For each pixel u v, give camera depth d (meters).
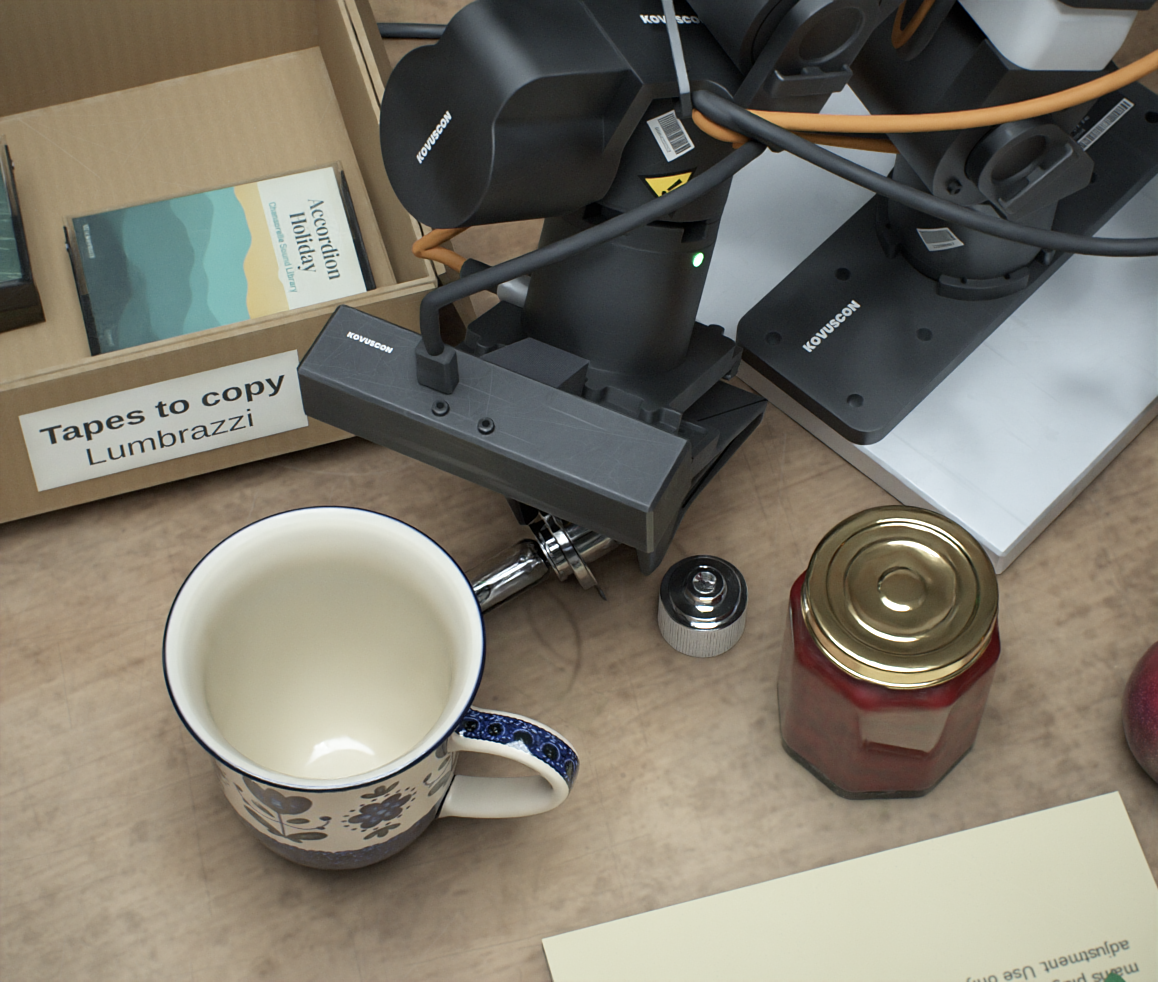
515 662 1.138
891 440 1.169
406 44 1.281
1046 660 1.143
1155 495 1.179
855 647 1.036
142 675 1.133
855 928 1.082
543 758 1.008
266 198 1.219
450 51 0.957
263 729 1.097
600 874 1.097
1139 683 1.092
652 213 0.927
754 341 1.178
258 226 1.212
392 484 1.175
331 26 1.217
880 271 1.196
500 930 1.086
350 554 1.039
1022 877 1.092
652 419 1.022
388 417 0.983
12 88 1.241
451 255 1.076
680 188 0.931
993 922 1.084
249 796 1.022
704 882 1.096
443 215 0.971
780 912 1.084
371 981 1.075
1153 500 1.178
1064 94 0.966
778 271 1.207
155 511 1.168
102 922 1.085
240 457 1.156
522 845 1.102
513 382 0.982
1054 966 1.076
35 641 1.139
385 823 1.033
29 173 1.241
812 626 1.047
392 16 1.288
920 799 1.114
